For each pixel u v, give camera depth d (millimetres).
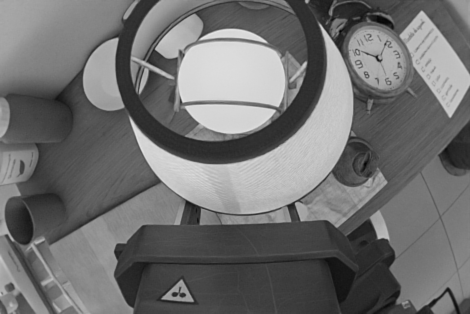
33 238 359
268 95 118
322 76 82
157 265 130
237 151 85
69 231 458
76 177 450
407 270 1214
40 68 355
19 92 358
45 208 397
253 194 136
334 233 142
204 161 89
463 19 363
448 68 371
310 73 82
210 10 411
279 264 128
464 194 1155
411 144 391
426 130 386
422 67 379
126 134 436
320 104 92
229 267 129
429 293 1202
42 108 362
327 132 118
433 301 229
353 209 405
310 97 82
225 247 136
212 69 112
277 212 204
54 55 356
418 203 1193
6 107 290
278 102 126
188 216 177
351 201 405
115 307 452
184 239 141
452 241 1175
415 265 1208
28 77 348
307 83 83
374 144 398
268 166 103
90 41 394
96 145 443
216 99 115
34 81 368
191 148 87
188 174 113
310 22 81
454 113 376
